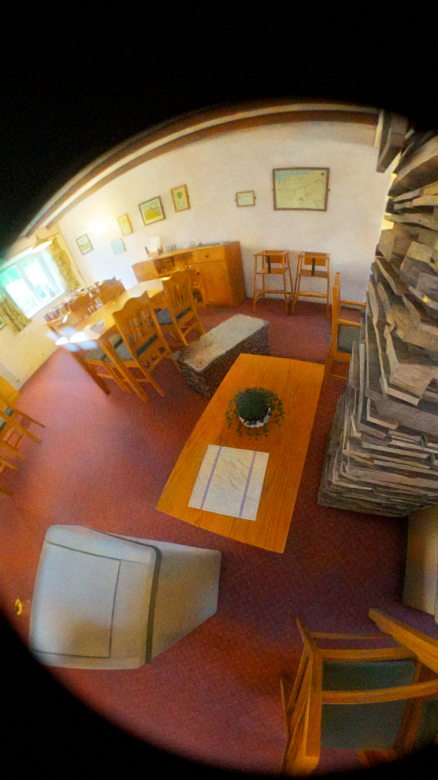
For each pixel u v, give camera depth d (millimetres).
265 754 349
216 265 1997
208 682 589
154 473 1222
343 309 2527
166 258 2138
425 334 233
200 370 1258
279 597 868
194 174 1236
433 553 691
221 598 852
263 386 1064
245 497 747
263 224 1800
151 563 418
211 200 1545
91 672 463
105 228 1686
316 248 1971
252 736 419
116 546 367
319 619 805
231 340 1448
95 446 1323
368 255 1886
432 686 237
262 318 2329
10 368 1630
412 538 896
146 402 1556
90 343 1008
